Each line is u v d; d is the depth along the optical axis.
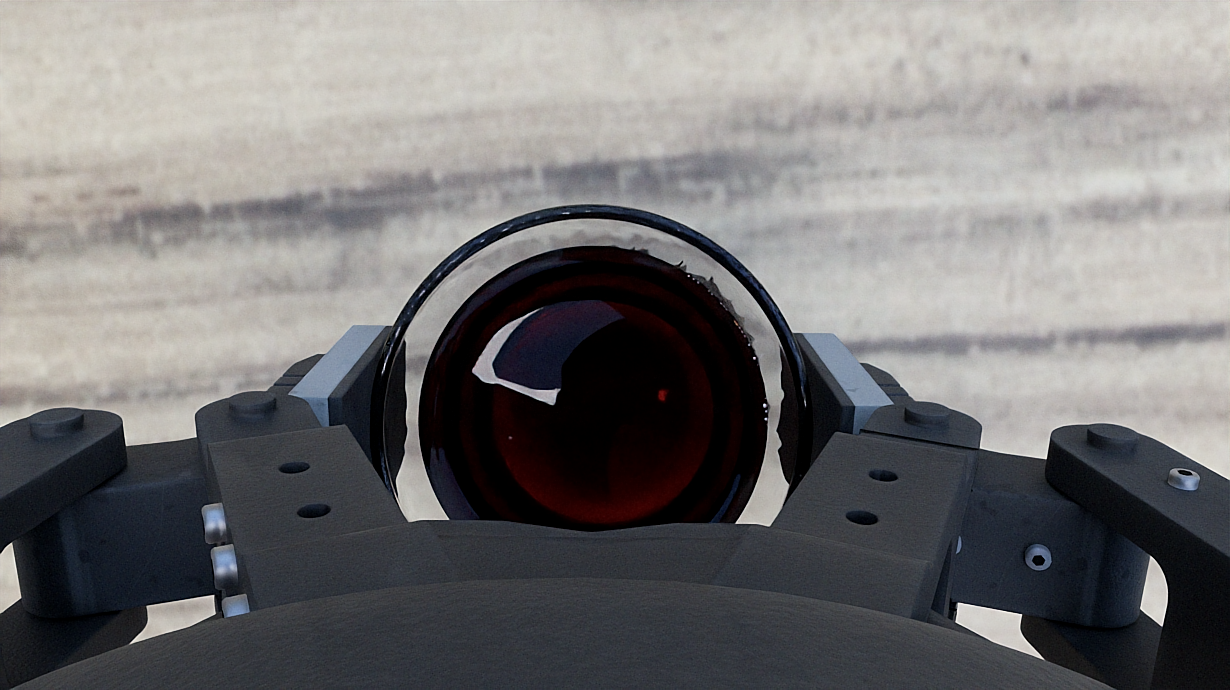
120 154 0.227
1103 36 0.220
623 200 0.224
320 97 0.226
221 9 0.227
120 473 0.104
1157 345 0.220
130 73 0.227
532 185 0.224
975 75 0.221
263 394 0.110
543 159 0.224
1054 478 0.106
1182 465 0.101
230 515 0.074
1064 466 0.104
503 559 0.080
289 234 0.226
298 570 0.061
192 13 0.227
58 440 0.100
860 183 0.222
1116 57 0.220
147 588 0.105
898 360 0.222
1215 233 0.220
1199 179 0.220
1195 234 0.220
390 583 0.060
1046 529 0.105
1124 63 0.220
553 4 0.224
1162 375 0.220
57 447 0.098
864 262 0.222
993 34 0.221
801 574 0.062
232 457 0.084
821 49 0.222
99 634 0.102
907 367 0.222
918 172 0.222
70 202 0.228
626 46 0.224
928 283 0.221
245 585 0.064
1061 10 0.221
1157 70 0.220
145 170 0.227
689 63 0.223
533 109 0.224
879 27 0.222
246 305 0.226
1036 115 0.221
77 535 0.101
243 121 0.226
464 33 0.225
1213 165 0.220
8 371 0.228
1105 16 0.220
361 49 0.226
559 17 0.224
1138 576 0.105
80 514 0.100
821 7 0.222
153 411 0.227
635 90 0.224
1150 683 0.097
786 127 0.223
